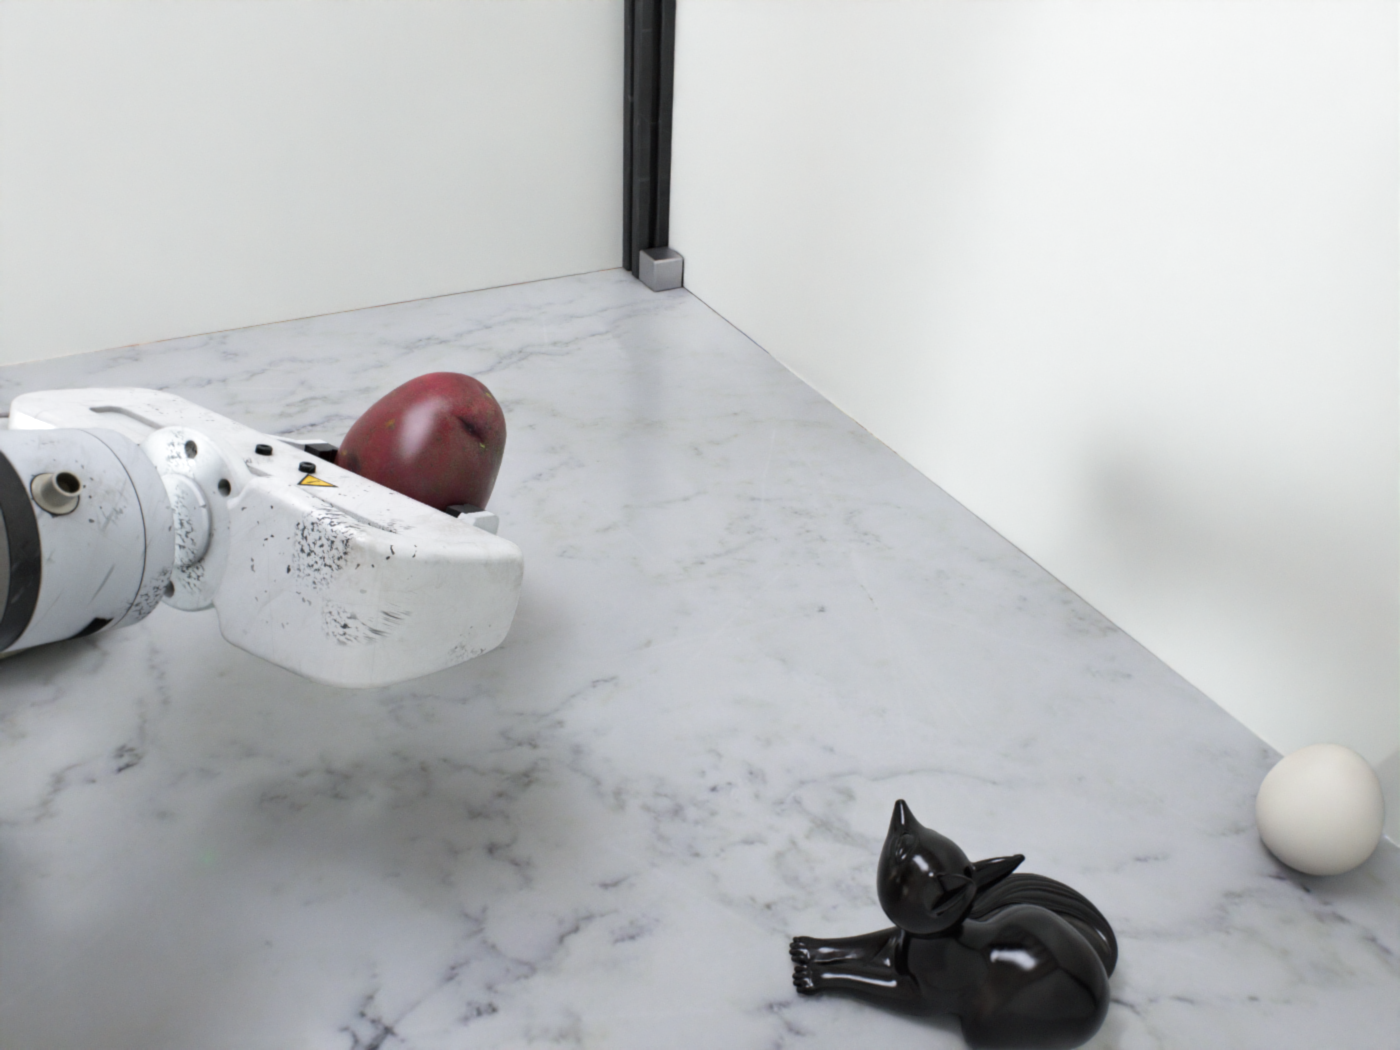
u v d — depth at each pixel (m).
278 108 0.713
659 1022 0.359
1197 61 0.427
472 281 0.849
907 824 0.351
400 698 0.478
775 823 0.430
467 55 0.754
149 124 0.681
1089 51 0.472
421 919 0.387
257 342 0.762
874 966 0.368
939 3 0.545
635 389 0.729
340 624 0.314
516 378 0.735
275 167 0.732
